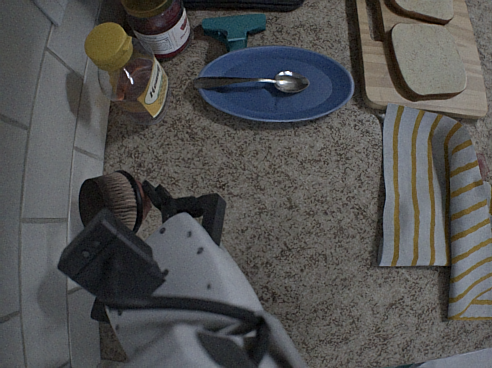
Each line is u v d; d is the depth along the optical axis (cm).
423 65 36.6
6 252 19.8
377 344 35.4
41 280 24.2
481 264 34.9
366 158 38.1
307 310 36.0
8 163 20.1
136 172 37.8
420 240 35.6
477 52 38.3
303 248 36.9
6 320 19.0
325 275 36.5
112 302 12.6
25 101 21.6
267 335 13.3
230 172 37.9
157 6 29.2
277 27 40.1
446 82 36.4
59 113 26.9
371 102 37.4
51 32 23.9
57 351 25.4
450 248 36.0
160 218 37.2
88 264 16.3
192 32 40.0
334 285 36.4
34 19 21.0
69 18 26.3
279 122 38.6
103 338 35.5
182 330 10.7
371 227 37.1
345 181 37.8
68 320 28.4
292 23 40.2
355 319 35.9
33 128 23.1
